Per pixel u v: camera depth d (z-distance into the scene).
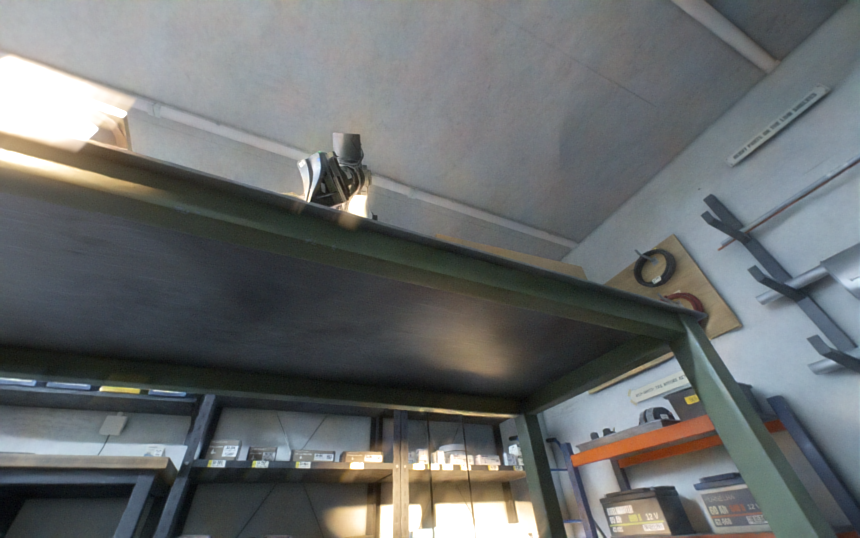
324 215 0.410
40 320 0.547
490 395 0.960
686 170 2.168
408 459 1.805
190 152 2.039
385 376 0.809
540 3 1.566
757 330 1.662
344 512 1.857
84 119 0.523
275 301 0.543
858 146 1.485
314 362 0.727
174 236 0.422
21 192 0.310
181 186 0.353
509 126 2.026
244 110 1.865
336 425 2.107
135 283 0.489
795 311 1.552
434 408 0.878
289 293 0.529
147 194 0.331
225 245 0.439
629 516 1.673
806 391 1.464
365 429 2.164
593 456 1.832
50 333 0.579
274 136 1.991
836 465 1.343
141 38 1.583
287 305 0.554
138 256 0.446
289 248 0.387
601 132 2.091
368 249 0.410
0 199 0.366
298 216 0.396
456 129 2.022
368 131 2.000
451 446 2.052
